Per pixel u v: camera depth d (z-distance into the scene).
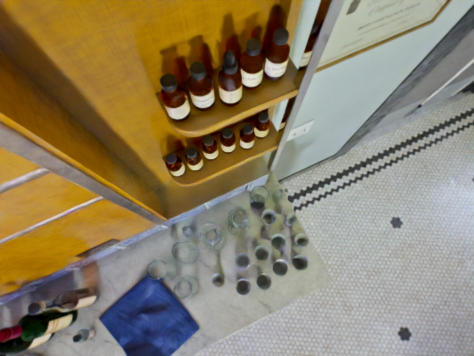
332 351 1.846
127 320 1.004
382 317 1.900
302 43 0.650
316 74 0.817
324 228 2.054
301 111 1.021
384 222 2.067
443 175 2.162
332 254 2.006
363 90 1.113
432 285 1.954
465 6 0.852
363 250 2.014
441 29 0.924
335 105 1.124
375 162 2.188
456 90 2.212
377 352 1.845
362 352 1.845
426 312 1.909
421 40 0.931
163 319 1.004
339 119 1.320
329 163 2.184
